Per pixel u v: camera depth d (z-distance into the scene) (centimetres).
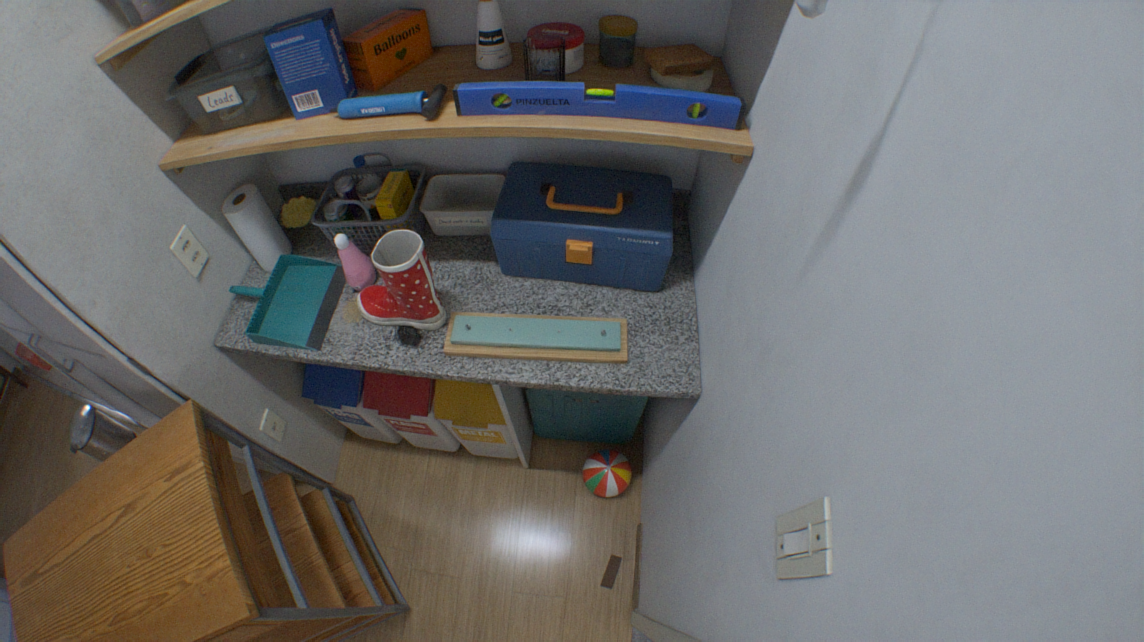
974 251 20.3
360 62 68.9
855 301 35.9
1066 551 10.2
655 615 105.6
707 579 69.0
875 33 28.3
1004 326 17.6
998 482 16.4
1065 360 12.8
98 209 55.5
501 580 146.9
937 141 23.1
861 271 34.9
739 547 57.4
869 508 29.4
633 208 92.6
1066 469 11.7
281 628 93.9
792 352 49.4
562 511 160.9
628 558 151.1
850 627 27.0
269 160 111.6
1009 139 16.0
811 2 21.9
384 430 158.6
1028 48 12.7
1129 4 5.1
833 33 35.7
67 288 49.8
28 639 36.7
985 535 16.3
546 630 137.1
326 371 136.4
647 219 91.0
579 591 144.9
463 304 102.7
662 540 113.3
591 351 94.3
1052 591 10.2
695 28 76.4
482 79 74.1
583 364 94.8
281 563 82.9
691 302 102.7
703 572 72.1
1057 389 13.2
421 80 75.2
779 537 44.0
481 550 152.7
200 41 71.8
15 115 30.1
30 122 33.8
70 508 59.6
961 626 15.6
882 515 27.4
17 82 28.2
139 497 64.7
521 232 92.8
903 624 20.9
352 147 108.7
